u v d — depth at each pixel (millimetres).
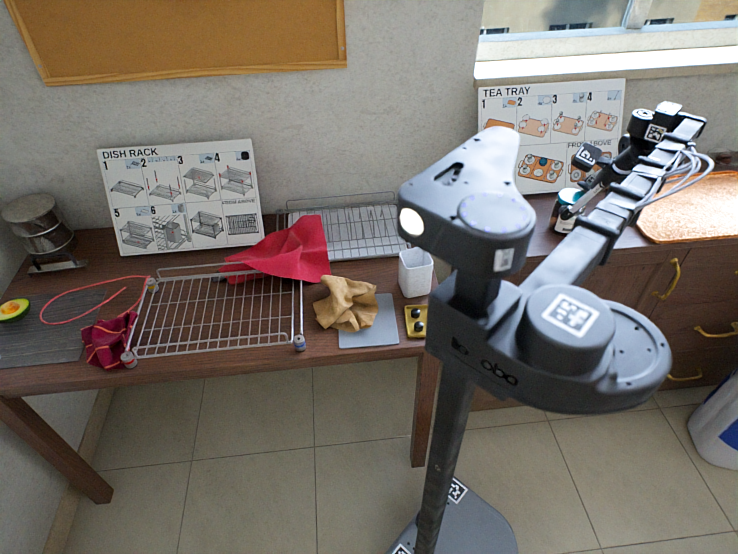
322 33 1175
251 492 1648
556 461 1704
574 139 1355
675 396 1882
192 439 1793
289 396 1917
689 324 1537
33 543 1409
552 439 1764
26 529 1385
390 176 1500
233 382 1970
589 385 452
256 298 1273
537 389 475
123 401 1916
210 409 1882
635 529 1539
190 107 1279
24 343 1176
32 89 1204
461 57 1264
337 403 1890
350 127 1370
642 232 1268
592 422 1810
